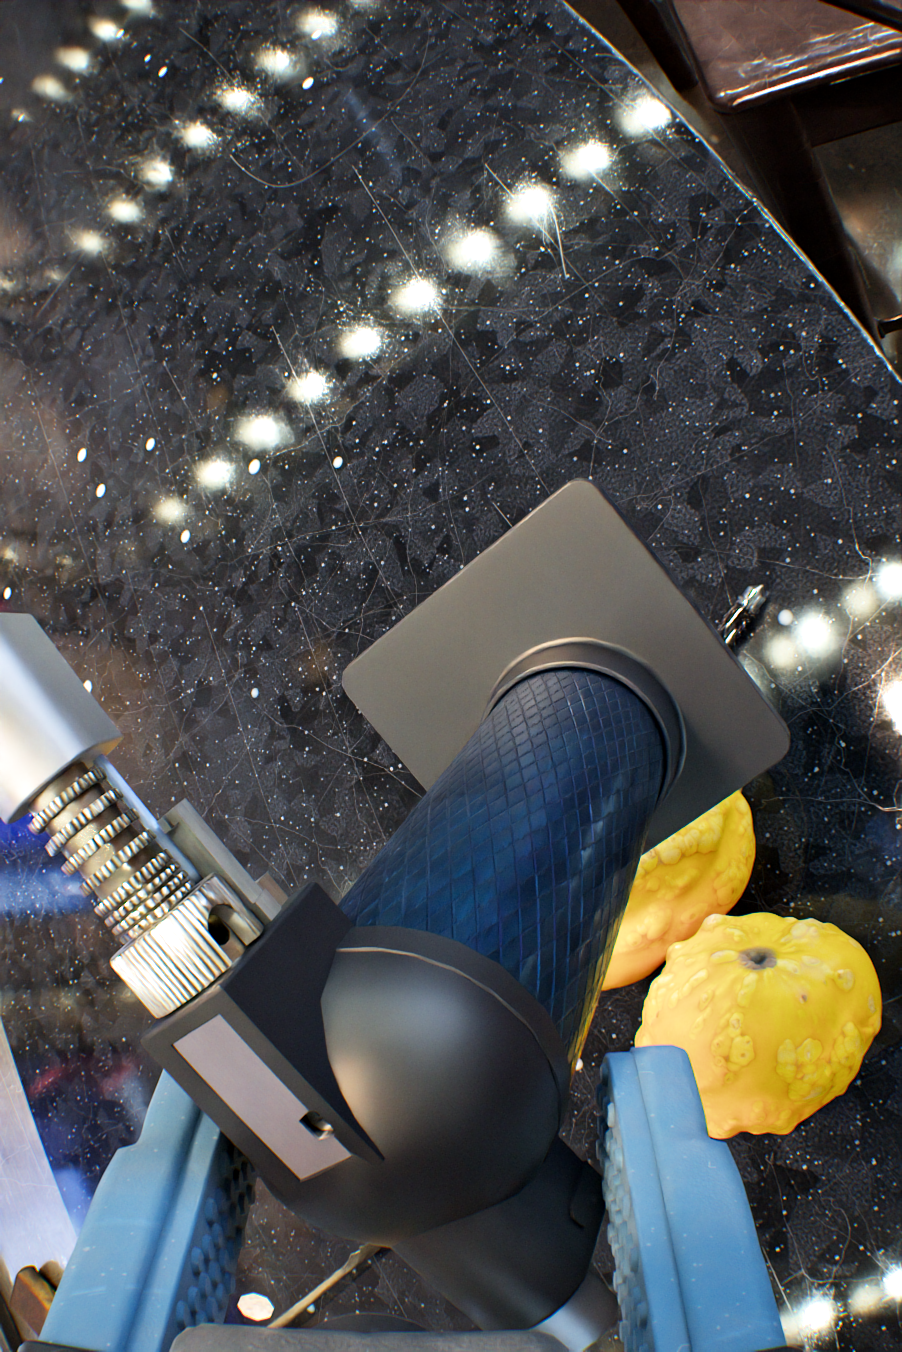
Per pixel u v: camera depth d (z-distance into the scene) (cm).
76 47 62.7
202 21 54.3
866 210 137.4
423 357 41.5
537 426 38.3
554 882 14.5
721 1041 24.6
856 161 138.5
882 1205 28.1
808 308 32.9
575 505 22.8
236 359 47.5
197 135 52.2
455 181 41.8
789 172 78.1
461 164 41.7
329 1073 10.8
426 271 42.0
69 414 54.5
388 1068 10.7
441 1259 11.0
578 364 37.6
